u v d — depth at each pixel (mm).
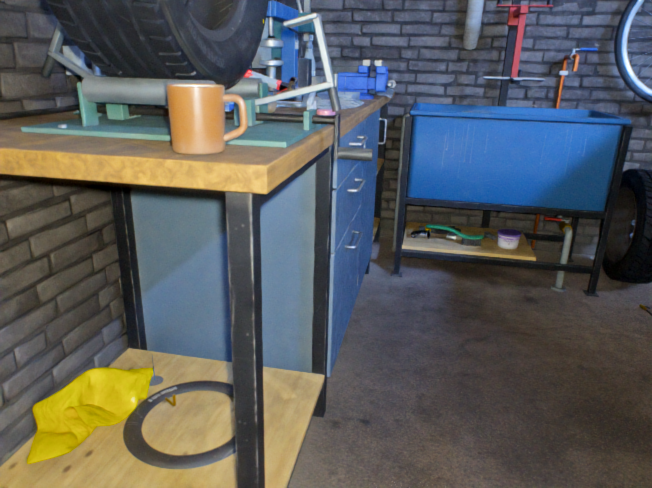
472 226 3121
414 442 1481
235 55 1008
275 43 1803
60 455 1165
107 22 759
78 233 1399
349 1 2834
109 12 748
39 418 1263
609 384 1784
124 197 1457
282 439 1251
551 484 1345
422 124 2384
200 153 733
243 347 805
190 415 1326
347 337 2041
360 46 2905
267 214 1425
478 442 1489
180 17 774
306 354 1553
